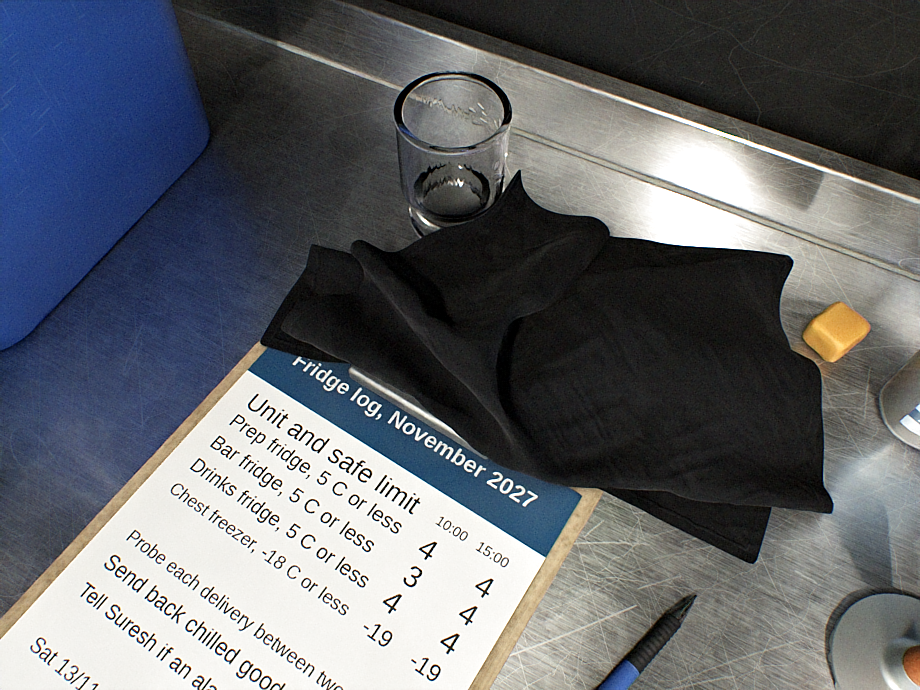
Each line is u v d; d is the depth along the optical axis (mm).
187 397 462
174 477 432
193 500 425
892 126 475
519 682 383
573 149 571
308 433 447
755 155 502
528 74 537
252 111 591
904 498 435
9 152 412
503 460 421
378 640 388
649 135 529
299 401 457
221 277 509
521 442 414
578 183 557
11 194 425
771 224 537
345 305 480
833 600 405
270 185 552
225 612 394
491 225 516
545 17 530
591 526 424
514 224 529
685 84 520
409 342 466
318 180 555
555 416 441
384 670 381
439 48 556
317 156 567
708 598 405
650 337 441
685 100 530
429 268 507
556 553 413
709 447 427
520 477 434
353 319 470
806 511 431
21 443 446
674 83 523
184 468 434
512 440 414
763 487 422
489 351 417
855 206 497
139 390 464
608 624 398
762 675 386
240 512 422
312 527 418
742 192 530
